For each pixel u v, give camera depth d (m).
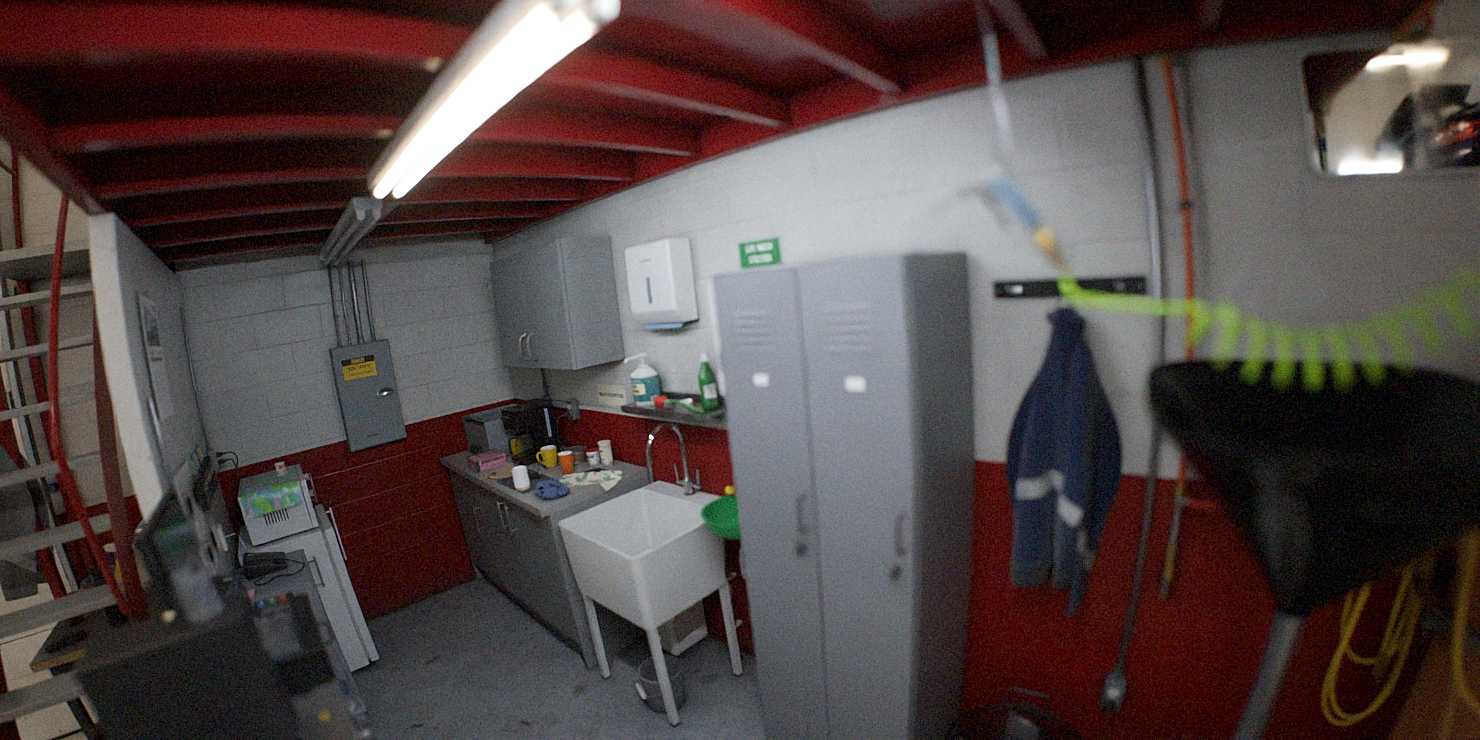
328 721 0.936
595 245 2.481
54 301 0.975
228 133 0.861
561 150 1.980
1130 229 1.145
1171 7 0.896
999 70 1.223
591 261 2.469
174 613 0.758
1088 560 1.298
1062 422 1.233
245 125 0.887
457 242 3.281
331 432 2.713
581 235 2.710
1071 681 1.416
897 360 1.197
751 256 1.987
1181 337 1.106
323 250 2.373
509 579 2.882
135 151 0.911
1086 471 1.174
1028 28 0.957
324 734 0.895
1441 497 0.341
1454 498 0.306
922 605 1.304
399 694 2.173
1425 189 0.633
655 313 2.228
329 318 2.693
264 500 2.032
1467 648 0.487
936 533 1.340
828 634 1.490
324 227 1.983
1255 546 0.602
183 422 1.628
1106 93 1.103
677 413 2.196
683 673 2.357
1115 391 1.244
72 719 1.394
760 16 0.920
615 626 2.536
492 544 2.945
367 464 2.876
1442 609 0.563
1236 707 1.052
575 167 2.033
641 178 2.231
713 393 2.178
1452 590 0.557
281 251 2.456
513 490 2.510
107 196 0.887
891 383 1.218
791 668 1.625
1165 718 1.204
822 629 1.504
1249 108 0.878
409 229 2.634
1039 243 0.724
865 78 1.286
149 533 0.788
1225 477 0.558
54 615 0.888
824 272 1.282
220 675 0.731
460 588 3.259
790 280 1.353
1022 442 1.442
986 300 1.448
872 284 1.203
